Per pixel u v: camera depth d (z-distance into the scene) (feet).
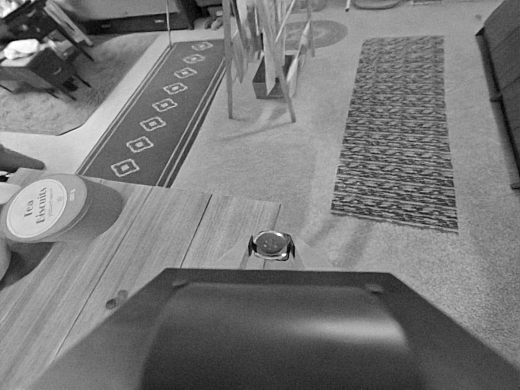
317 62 5.249
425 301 0.224
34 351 0.939
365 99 4.402
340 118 4.288
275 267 3.146
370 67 4.834
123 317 0.209
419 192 3.311
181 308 0.164
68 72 5.749
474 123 3.742
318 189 3.628
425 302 0.222
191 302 0.171
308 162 3.917
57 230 0.935
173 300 0.174
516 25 3.683
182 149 4.574
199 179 4.138
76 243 1.169
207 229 1.081
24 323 1.006
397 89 4.389
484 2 5.300
